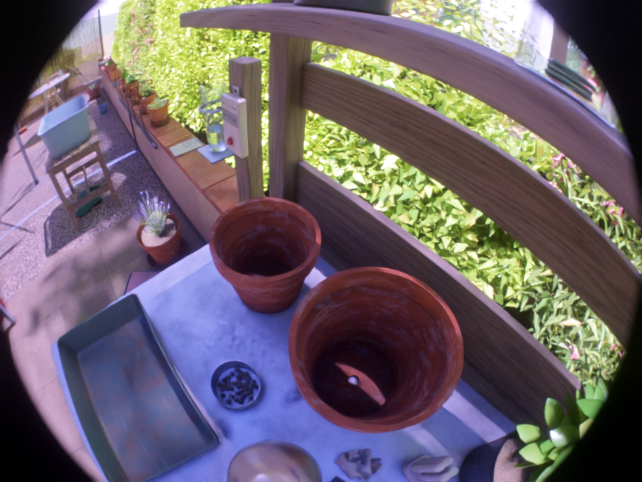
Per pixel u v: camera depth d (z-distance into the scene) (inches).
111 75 91.92
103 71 115.63
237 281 12.63
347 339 14.96
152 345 13.99
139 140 80.59
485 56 3.07
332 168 48.26
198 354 14.29
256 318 16.20
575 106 2.46
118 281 52.31
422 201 41.47
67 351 11.42
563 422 5.88
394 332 13.62
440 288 14.32
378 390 13.69
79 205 56.78
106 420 10.35
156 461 9.67
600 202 19.75
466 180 10.40
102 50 136.94
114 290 50.73
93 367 12.18
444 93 33.53
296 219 16.18
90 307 46.97
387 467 11.00
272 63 13.45
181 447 10.55
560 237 8.02
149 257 56.75
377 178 41.71
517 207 9.11
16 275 46.73
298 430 12.22
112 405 11.06
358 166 45.11
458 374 9.09
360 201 16.33
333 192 17.19
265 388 13.56
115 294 50.21
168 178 64.64
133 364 12.99
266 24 5.76
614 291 6.45
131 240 60.00
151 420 11.14
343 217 17.67
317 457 11.31
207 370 13.77
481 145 9.14
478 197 10.33
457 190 10.97
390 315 13.27
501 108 3.33
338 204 17.41
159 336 14.58
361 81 11.71
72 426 29.71
